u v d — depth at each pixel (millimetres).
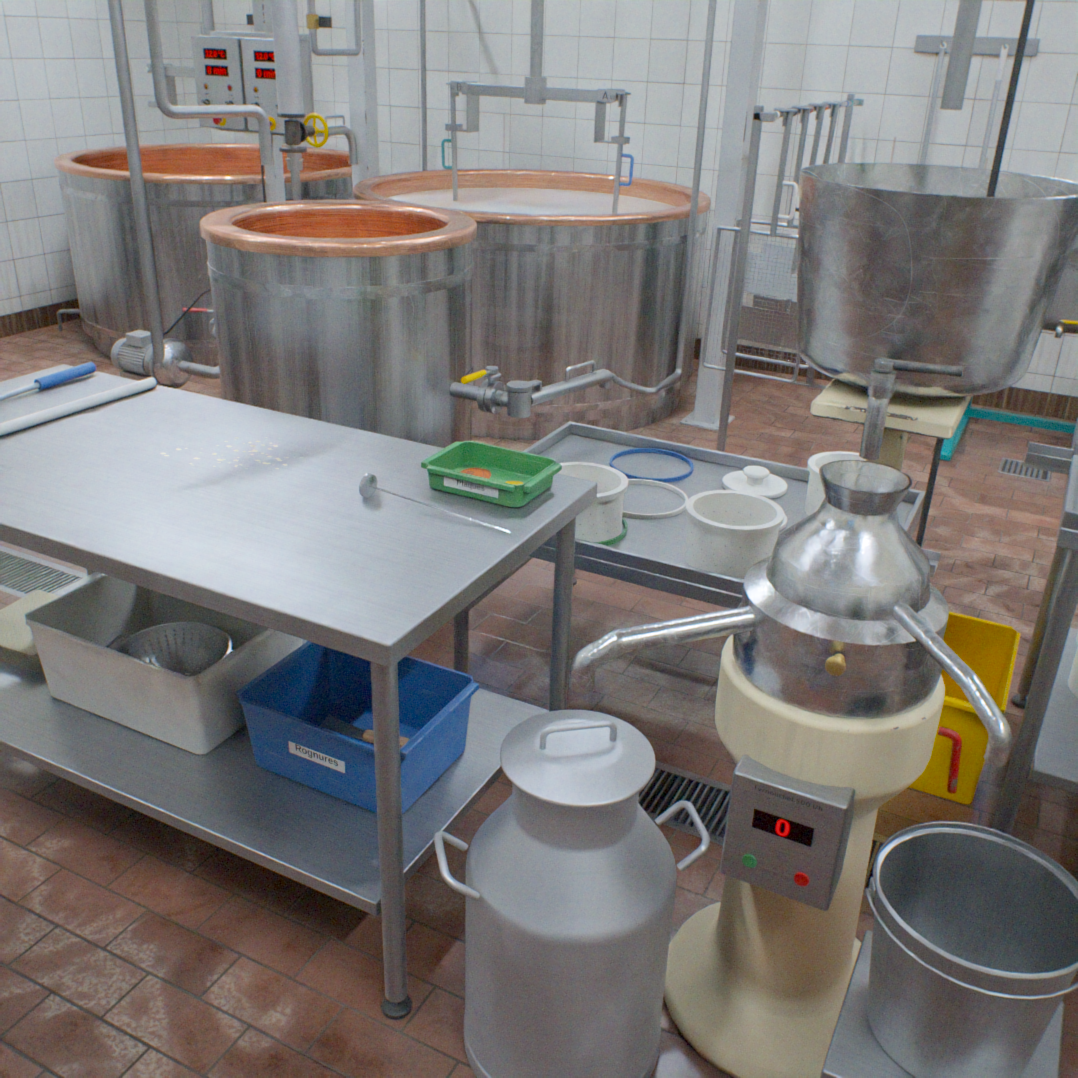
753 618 1556
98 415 2349
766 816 1564
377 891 1825
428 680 2187
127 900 2120
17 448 2153
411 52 5973
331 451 2195
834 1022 1797
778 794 1541
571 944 1551
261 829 1956
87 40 5872
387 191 5110
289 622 1590
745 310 4589
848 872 1698
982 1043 1297
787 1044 1773
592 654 1522
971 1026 1286
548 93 4659
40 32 5611
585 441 3184
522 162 5913
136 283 5163
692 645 3087
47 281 5987
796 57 5069
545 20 5557
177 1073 1774
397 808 1696
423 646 3034
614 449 3130
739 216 4490
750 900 1762
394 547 1796
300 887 2167
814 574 1489
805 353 1599
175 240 5036
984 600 3400
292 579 1680
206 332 5230
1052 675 2103
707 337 4238
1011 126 4768
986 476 4395
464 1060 1815
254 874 2196
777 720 1535
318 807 2016
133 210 5005
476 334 4390
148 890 2146
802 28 5011
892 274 1424
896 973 1337
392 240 2620
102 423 2303
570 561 2129
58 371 2633
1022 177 1624
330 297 2627
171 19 6346
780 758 1555
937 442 1786
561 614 2177
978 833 1460
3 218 5660
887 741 1510
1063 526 1960
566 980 1581
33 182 5771
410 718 2243
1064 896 1380
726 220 4473
